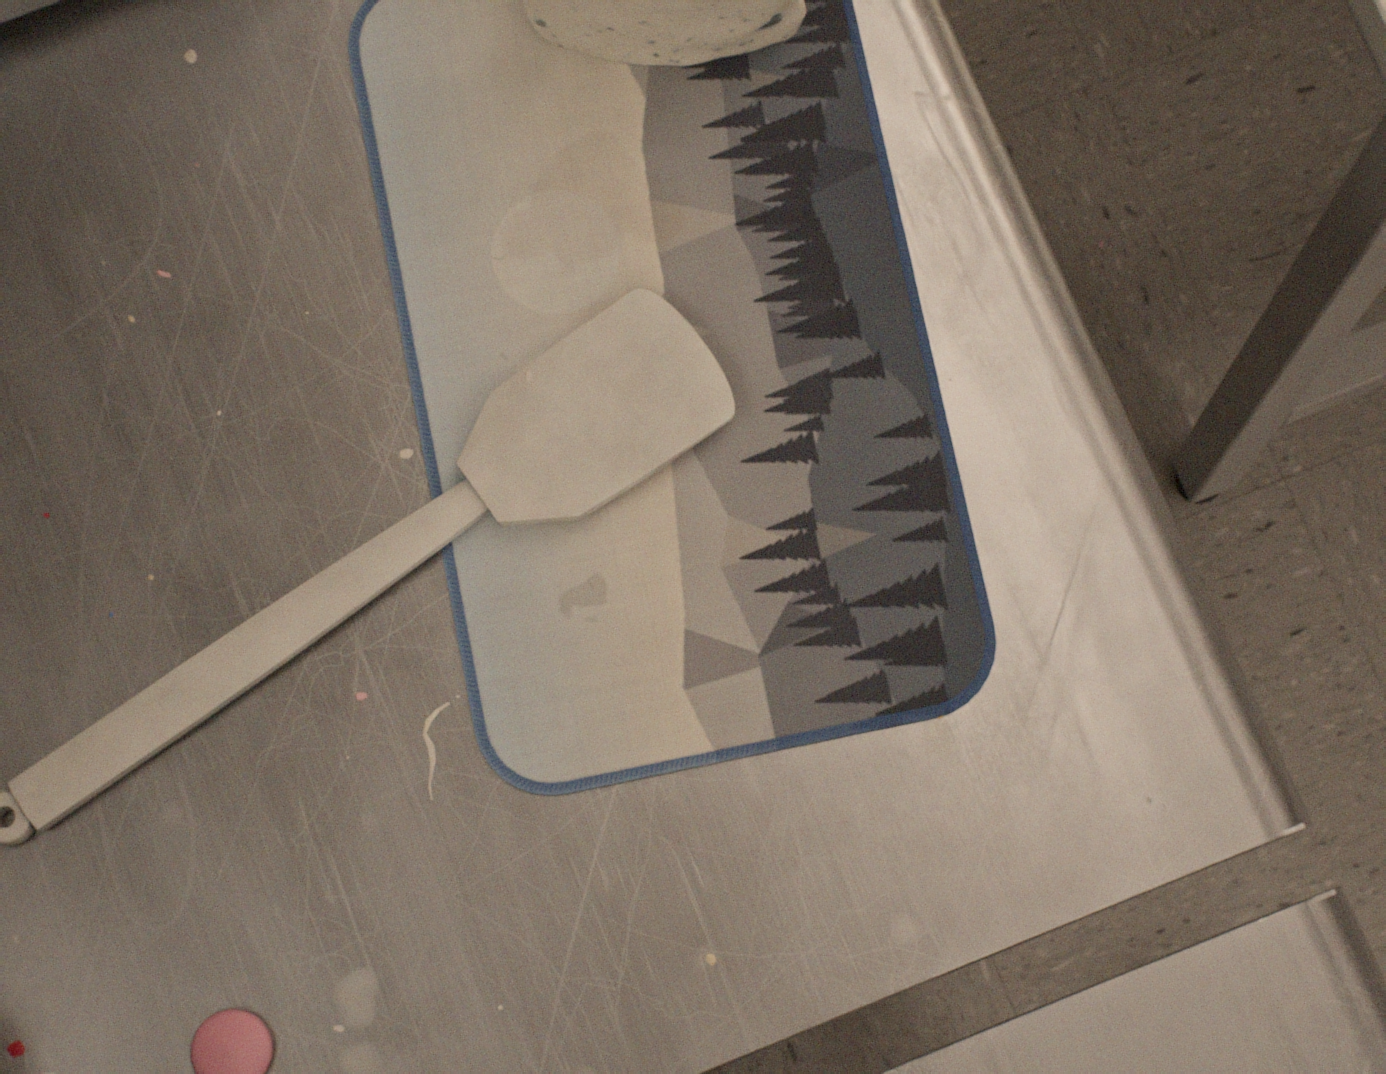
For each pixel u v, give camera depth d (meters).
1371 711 1.695
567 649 0.808
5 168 0.848
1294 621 1.708
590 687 0.805
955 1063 0.780
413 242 0.836
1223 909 1.673
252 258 0.838
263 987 0.792
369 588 0.805
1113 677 0.801
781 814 0.797
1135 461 0.821
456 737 0.805
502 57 0.847
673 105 0.842
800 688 0.803
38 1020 0.793
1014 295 0.827
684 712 0.803
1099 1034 0.780
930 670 0.802
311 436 0.826
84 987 0.794
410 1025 0.788
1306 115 1.777
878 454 0.817
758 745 0.800
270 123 0.847
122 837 0.803
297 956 0.794
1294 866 1.677
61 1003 0.794
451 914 0.794
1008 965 1.671
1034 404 0.819
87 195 0.845
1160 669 0.801
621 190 0.837
